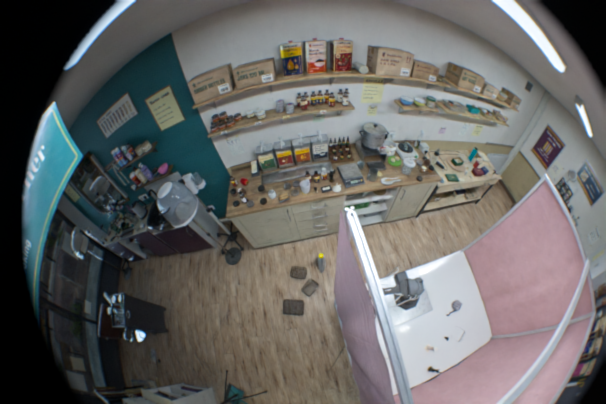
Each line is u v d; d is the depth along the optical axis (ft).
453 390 2.184
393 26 2.796
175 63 2.339
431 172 5.758
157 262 7.147
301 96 4.075
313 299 6.674
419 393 2.711
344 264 1.593
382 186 5.565
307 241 7.845
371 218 7.927
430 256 7.429
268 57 3.223
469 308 3.966
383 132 5.169
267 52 3.097
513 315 2.815
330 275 7.134
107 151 2.951
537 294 2.147
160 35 1.277
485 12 0.644
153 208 5.261
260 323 6.168
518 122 5.736
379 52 3.064
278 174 5.753
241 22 2.181
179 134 4.117
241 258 7.443
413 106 4.756
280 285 6.925
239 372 5.122
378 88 4.551
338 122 5.462
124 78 1.675
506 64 3.059
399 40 3.173
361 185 5.576
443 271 4.553
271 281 6.994
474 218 8.384
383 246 7.707
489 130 6.358
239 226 5.754
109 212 4.654
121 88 1.835
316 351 5.714
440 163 6.492
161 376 4.284
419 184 5.950
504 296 3.226
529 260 2.474
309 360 5.540
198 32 1.946
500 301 3.350
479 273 4.192
